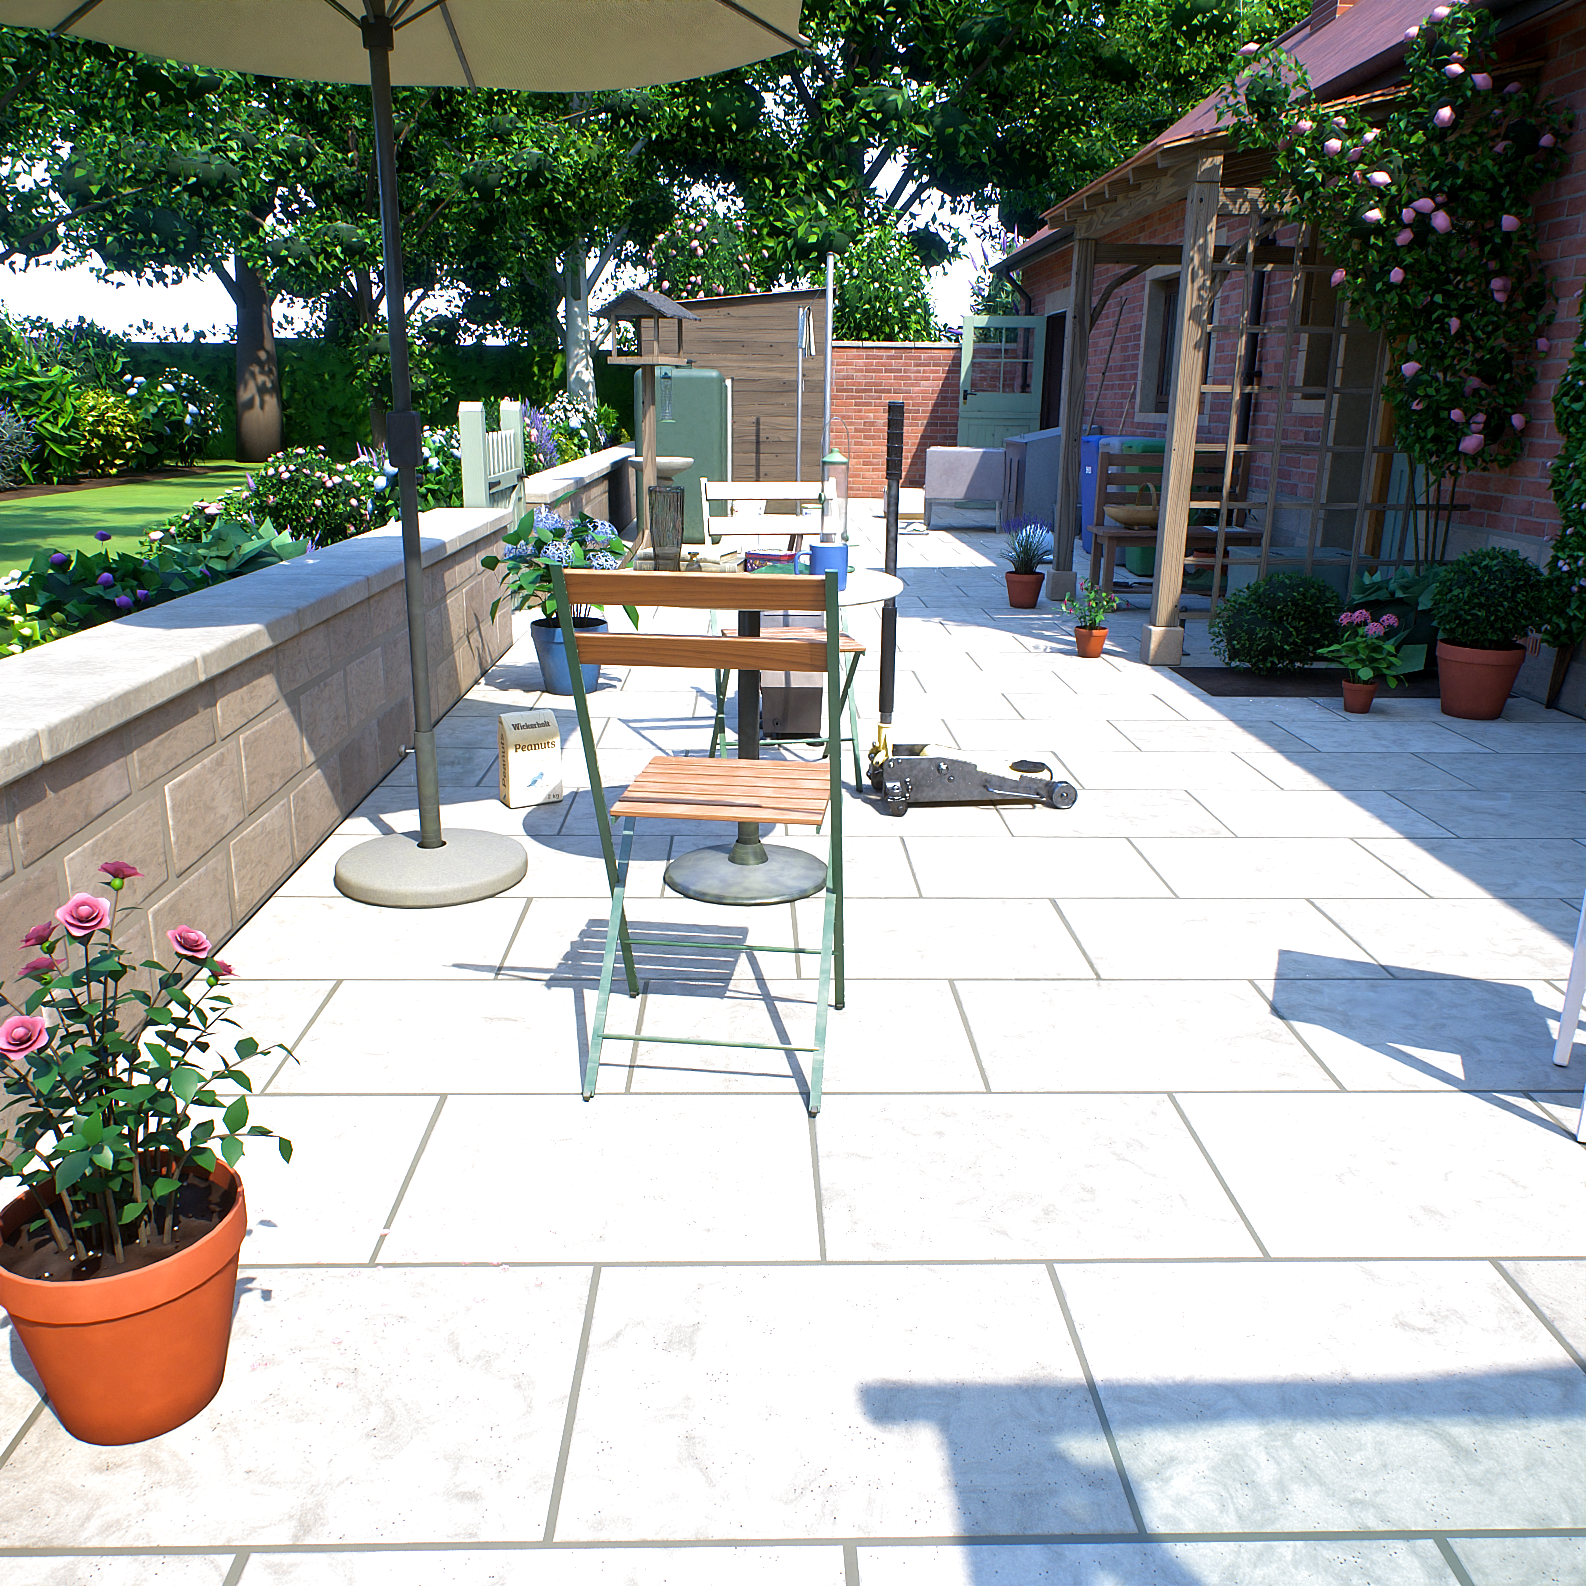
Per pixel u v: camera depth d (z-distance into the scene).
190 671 2.565
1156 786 4.053
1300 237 5.443
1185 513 5.756
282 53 3.309
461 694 5.138
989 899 3.117
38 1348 1.406
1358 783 4.109
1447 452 5.318
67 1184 1.237
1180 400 5.622
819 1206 1.922
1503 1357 1.632
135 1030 2.405
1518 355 5.428
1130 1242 1.847
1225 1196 1.958
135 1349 1.412
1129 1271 1.785
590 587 1.949
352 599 3.615
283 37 3.254
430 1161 2.021
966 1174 2.004
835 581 1.891
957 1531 1.369
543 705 5.025
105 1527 1.361
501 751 3.750
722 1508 1.394
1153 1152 2.070
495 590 5.819
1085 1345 1.644
